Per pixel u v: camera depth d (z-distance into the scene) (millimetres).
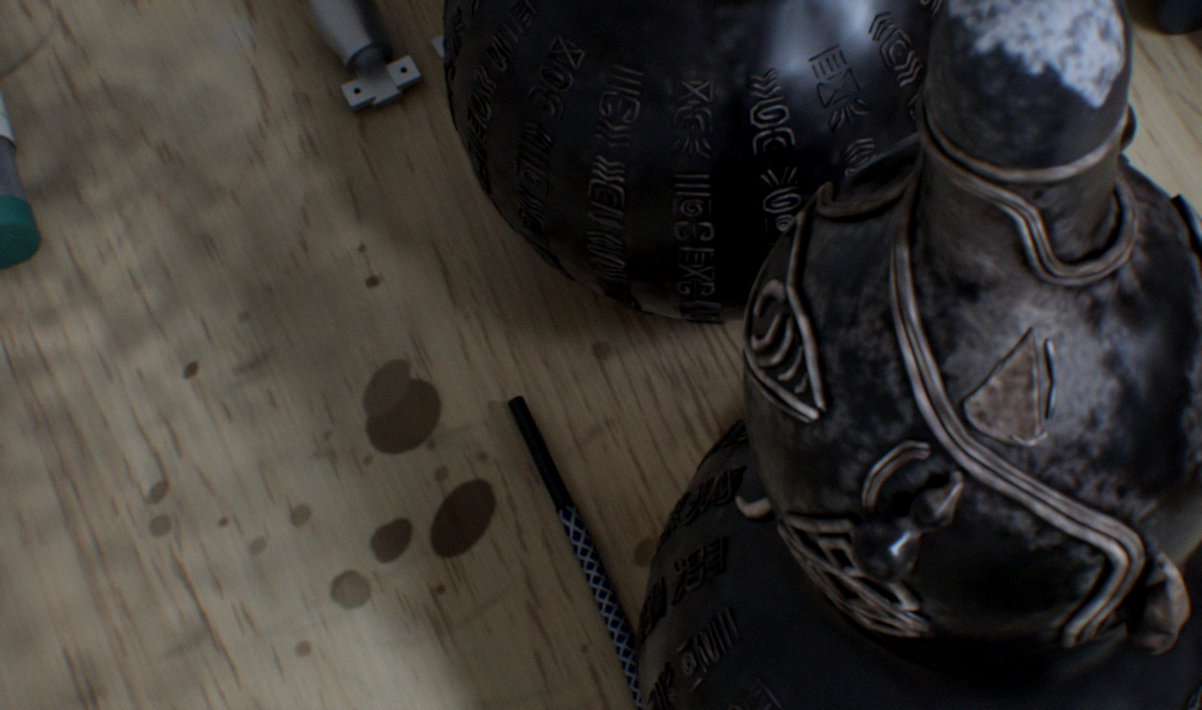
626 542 497
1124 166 326
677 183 451
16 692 490
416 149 552
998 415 305
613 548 497
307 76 566
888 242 312
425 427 515
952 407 307
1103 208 294
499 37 461
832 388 317
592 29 447
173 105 564
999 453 307
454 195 545
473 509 504
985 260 297
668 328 523
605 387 516
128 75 570
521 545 499
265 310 533
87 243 546
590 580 490
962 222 293
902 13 450
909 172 320
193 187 552
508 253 536
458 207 543
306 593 497
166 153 557
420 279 534
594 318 525
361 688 485
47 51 576
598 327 524
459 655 487
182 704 486
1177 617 322
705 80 442
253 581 499
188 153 557
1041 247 291
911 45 452
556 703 480
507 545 499
